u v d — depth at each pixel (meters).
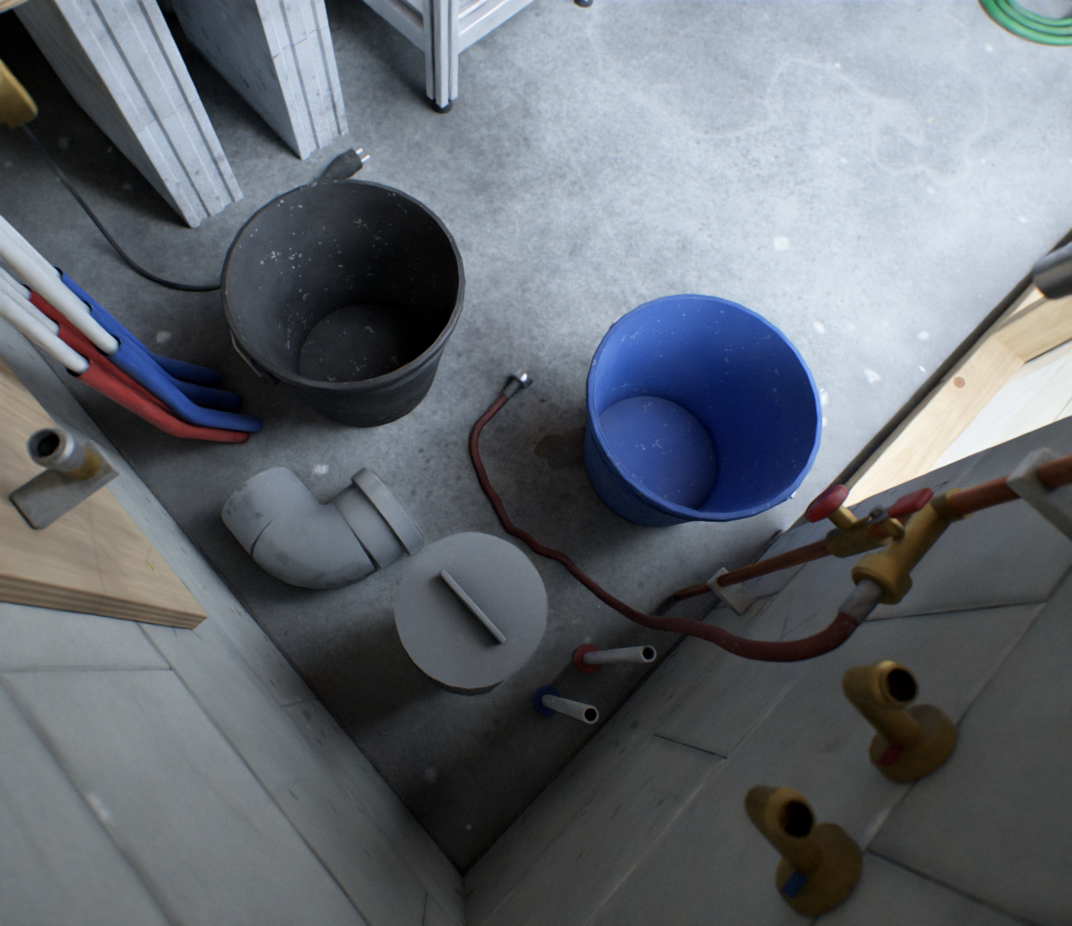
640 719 0.772
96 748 0.322
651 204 1.163
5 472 0.430
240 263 0.810
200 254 1.047
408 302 1.019
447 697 0.887
